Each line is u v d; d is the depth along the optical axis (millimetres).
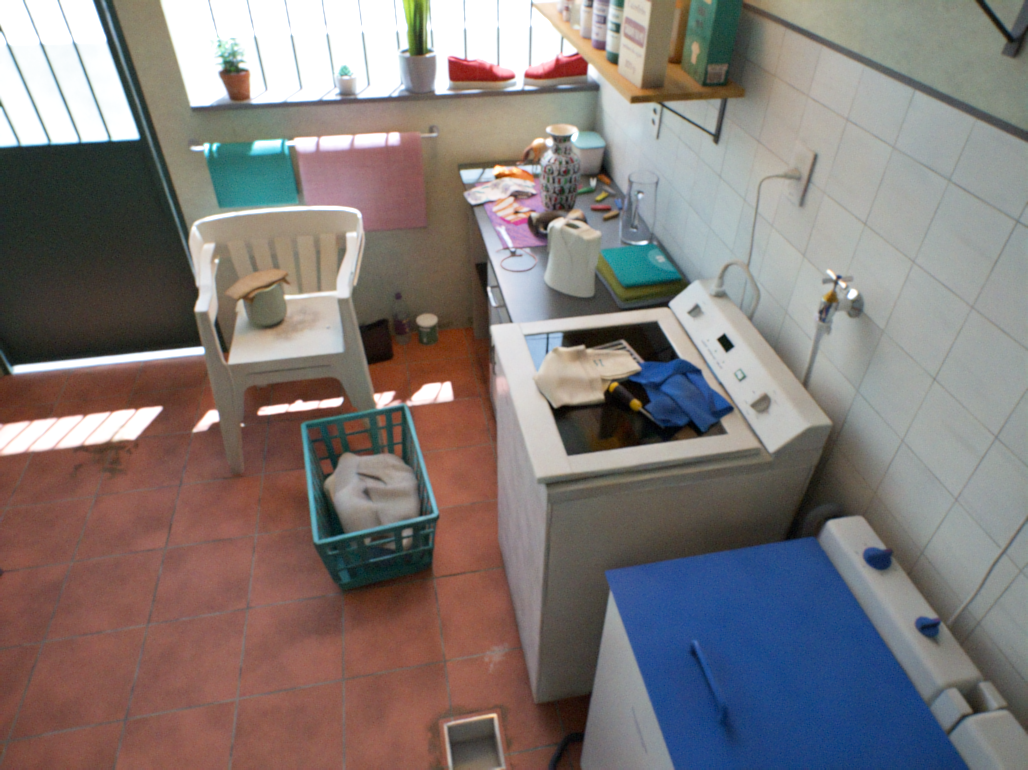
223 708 1959
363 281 3147
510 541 2046
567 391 1551
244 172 2630
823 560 1315
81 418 2886
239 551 2374
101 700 1975
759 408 1491
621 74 1781
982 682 1088
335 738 1898
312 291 2748
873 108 1279
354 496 2274
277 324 2577
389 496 2291
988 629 1161
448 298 3293
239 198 2690
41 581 2277
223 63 2511
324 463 2698
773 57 1572
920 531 1290
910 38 1174
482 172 2772
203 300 2313
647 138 2354
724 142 1838
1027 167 991
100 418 2887
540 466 1390
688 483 1436
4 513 2495
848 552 1273
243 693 1993
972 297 1111
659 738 1082
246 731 1911
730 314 1706
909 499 1308
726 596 1252
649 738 1136
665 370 1611
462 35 4034
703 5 1654
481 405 2970
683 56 1798
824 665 1153
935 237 1171
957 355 1155
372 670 2049
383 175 2745
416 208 2861
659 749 1089
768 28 1578
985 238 1074
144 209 2765
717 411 1512
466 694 1995
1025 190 998
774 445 1431
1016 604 1100
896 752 1047
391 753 1869
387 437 2569
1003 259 1047
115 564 2330
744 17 1671
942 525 1234
